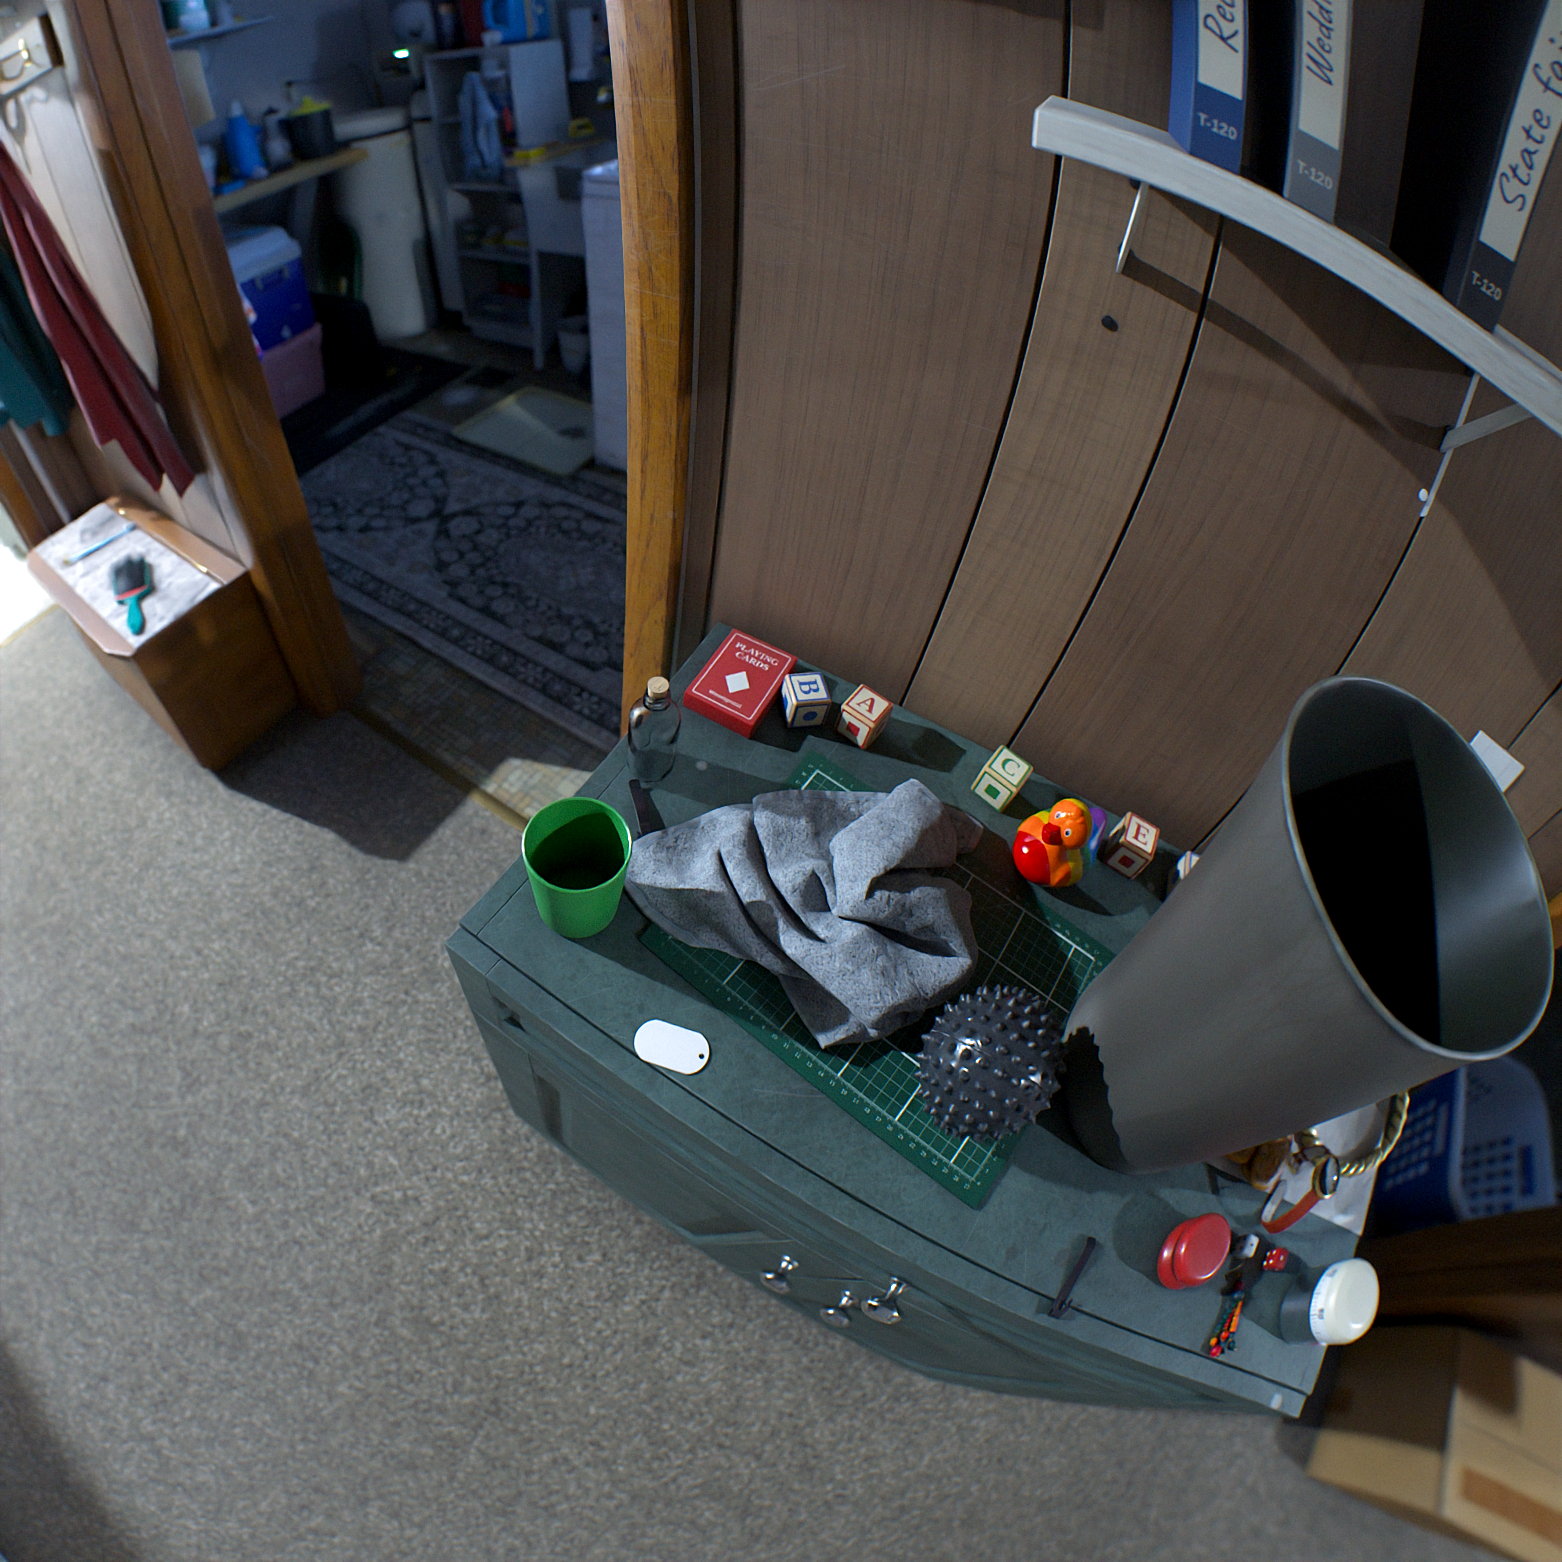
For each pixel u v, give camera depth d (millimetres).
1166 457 315
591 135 2517
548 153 2370
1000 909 434
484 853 1478
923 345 405
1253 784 211
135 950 1415
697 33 374
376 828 1560
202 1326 868
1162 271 262
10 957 1425
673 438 588
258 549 1441
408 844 1520
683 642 748
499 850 1477
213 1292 915
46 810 1716
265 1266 948
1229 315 240
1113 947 386
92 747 1848
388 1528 578
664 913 491
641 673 811
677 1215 710
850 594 563
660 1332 793
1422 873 144
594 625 1882
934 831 451
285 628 1586
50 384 1697
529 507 2282
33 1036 1286
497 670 1821
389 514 2370
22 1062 1244
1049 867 418
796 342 471
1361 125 103
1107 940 391
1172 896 270
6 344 1536
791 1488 521
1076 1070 315
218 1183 1060
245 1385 789
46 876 1573
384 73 2588
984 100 284
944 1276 276
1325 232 113
